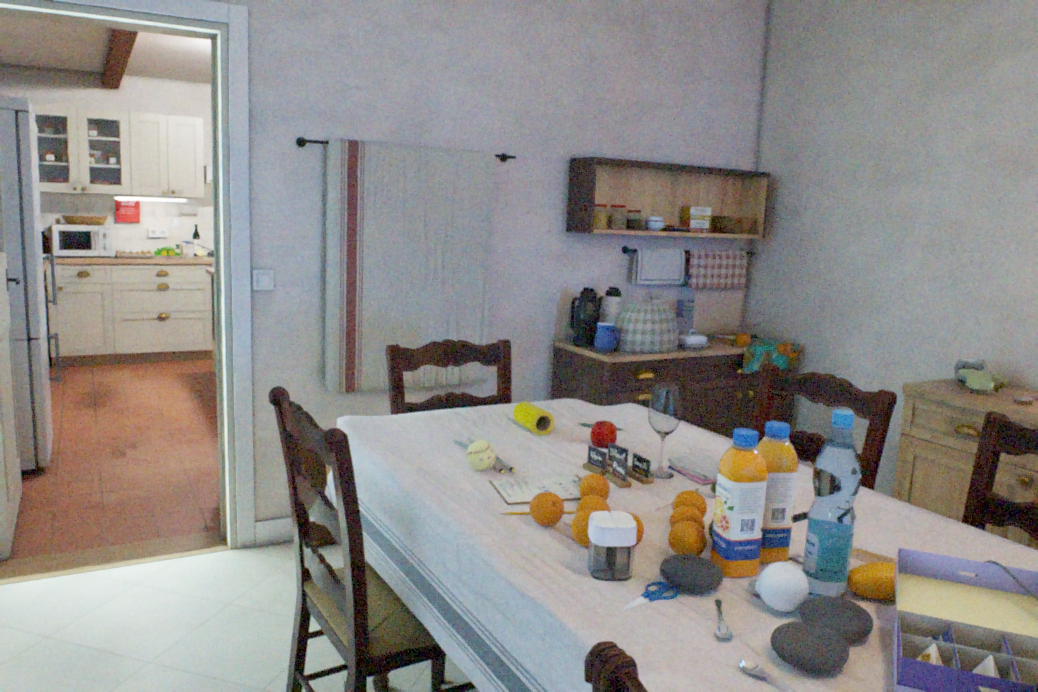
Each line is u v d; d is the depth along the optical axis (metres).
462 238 3.389
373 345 3.271
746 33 4.072
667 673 1.070
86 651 2.409
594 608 1.251
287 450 1.908
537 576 1.342
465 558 1.464
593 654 0.801
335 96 3.109
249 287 3.055
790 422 4.045
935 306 3.383
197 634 2.541
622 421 2.452
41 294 4.017
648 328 3.516
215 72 2.988
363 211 3.161
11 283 3.749
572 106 3.638
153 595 2.782
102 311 6.565
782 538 1.454
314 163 3.112
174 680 2.285
